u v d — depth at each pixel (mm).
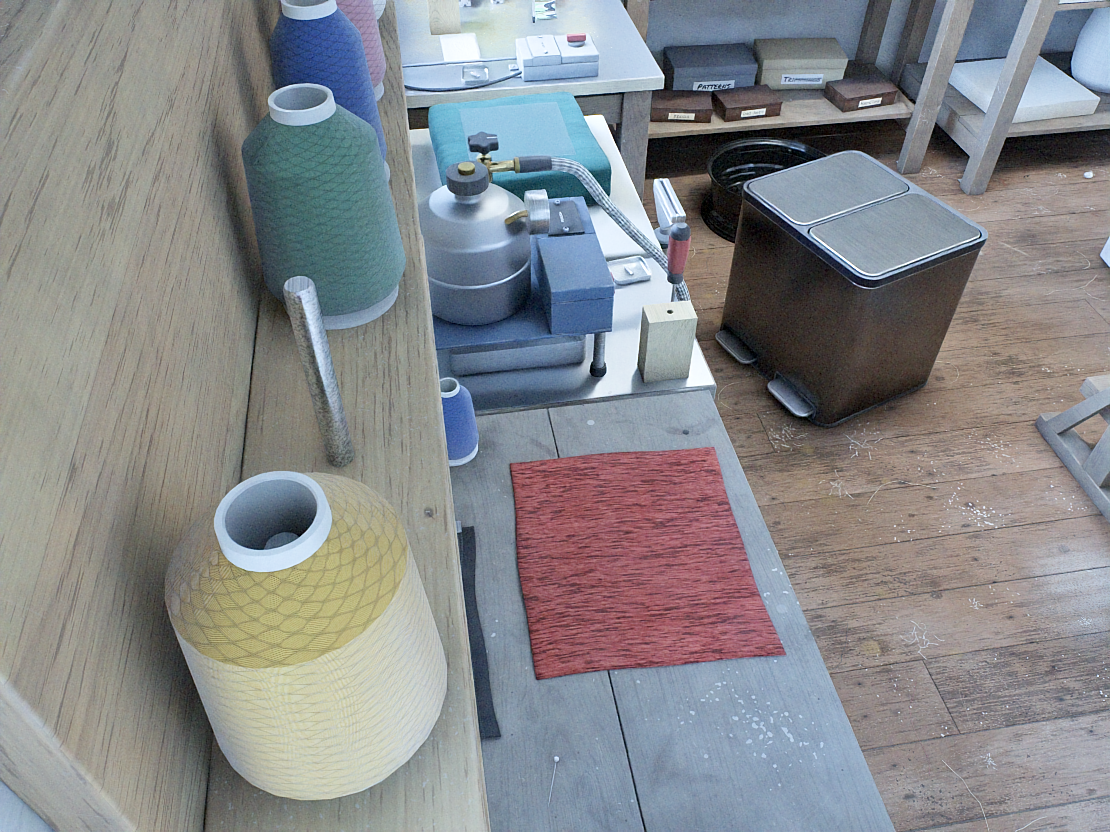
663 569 1006
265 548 245
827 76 3295
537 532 1043
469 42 2096
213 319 377
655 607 971
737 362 2583
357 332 459
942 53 3001
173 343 316
